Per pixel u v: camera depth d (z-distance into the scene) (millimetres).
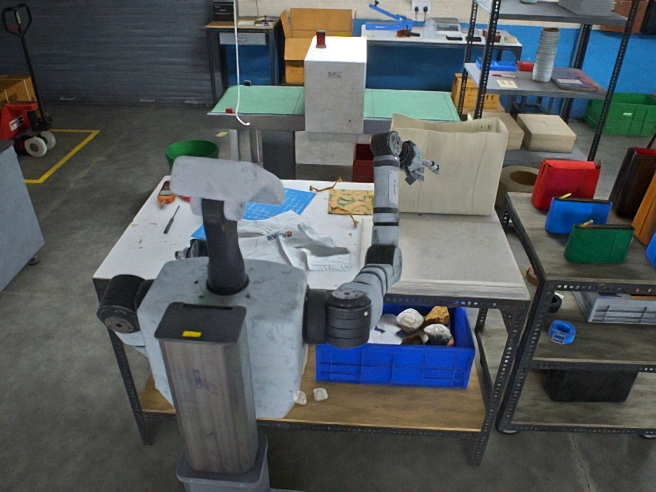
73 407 2211
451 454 2056
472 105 4887
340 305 985
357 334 997
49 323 2651
